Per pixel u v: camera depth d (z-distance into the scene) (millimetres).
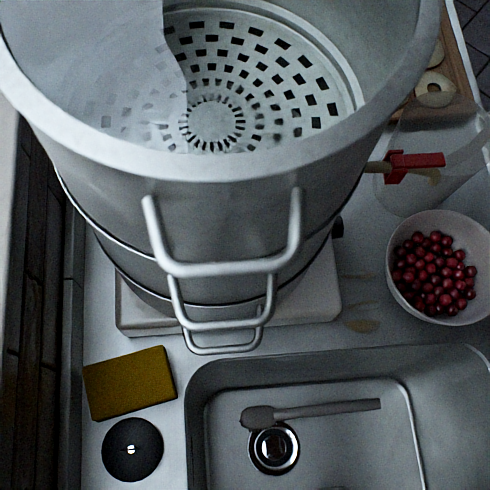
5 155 459
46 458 543
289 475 877
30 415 506
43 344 558
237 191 270
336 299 623
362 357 733
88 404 640
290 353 671
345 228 732
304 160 253
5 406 446
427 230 703
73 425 594
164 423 636
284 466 881
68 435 577
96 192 310
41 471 525
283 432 900
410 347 691
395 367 855
